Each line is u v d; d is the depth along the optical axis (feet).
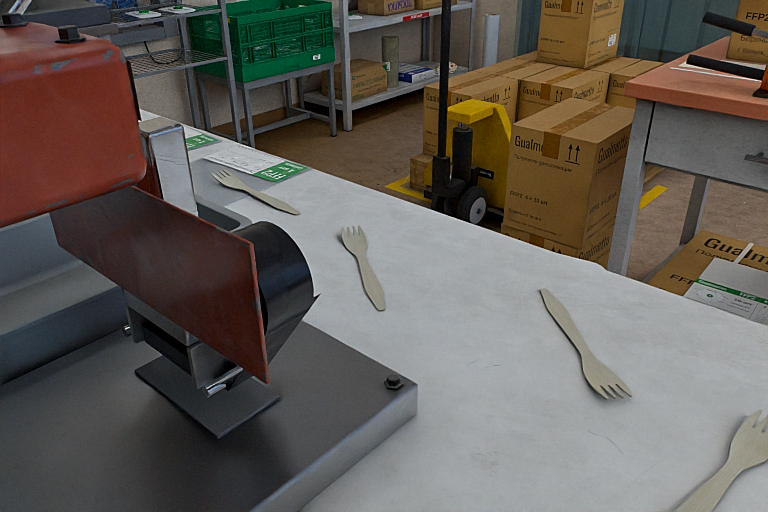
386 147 11.427
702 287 5.913
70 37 0.932
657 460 1.406
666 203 9.260
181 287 1.161
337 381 1.503
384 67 12.700
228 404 1.425
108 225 1.278
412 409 1.511
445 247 2.261
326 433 1.359
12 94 0.866
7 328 1.519
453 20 14.806
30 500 1.215
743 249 6.572
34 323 1.550
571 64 10.154
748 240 8.258
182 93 10.923
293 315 1.097
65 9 6.951
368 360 1.570
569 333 1.797
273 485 1.240
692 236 7.065
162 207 1.096
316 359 1.575
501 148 8.253
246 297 1.018
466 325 1.852
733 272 6.166
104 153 0.986
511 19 13.844
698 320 1.862
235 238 0.975
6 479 1.260
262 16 9.945
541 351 1.744
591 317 1.881
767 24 5.197
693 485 1.346
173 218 1.084
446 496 1.328
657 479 1.361
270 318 1.048
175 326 1.270
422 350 1.753
